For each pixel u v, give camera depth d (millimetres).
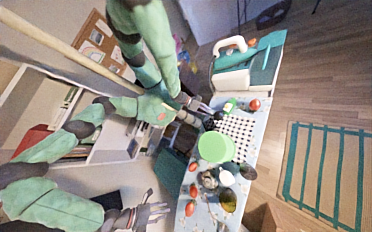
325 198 727
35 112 883
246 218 961
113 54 1215
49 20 841
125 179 999
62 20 890
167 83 340
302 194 798
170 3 2636
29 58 808
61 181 742
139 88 599
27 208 239
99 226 289
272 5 1446
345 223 651
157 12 177
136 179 1057
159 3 173
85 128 386
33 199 248
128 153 1474
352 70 851
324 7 1138
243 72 471
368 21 887
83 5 964
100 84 1188
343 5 1035
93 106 442
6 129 735
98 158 1122
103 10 1076
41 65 856
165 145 1841
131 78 1444
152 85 532
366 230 604
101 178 903
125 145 1587
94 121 428
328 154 783
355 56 867
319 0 1085
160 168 1074
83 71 1057
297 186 827
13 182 243
